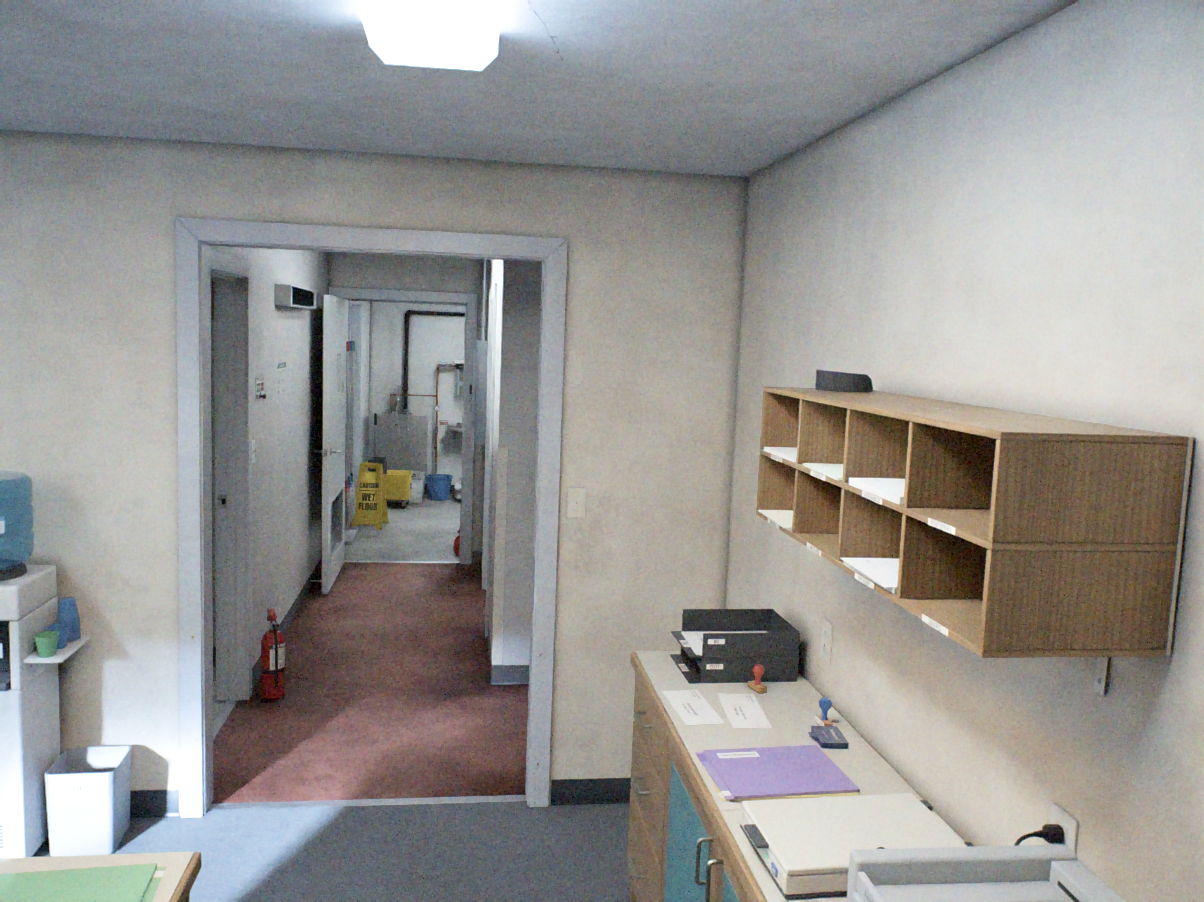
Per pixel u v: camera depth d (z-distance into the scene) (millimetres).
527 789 3798
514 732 4480
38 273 3332
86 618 3485
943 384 2119
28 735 3223
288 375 5710
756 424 3455
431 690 4960
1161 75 1474
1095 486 1373
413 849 3442
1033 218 1797
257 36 2078
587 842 3535
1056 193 1729
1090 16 1646
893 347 2370
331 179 3428
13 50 2265
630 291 3620
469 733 4449
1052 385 1728
